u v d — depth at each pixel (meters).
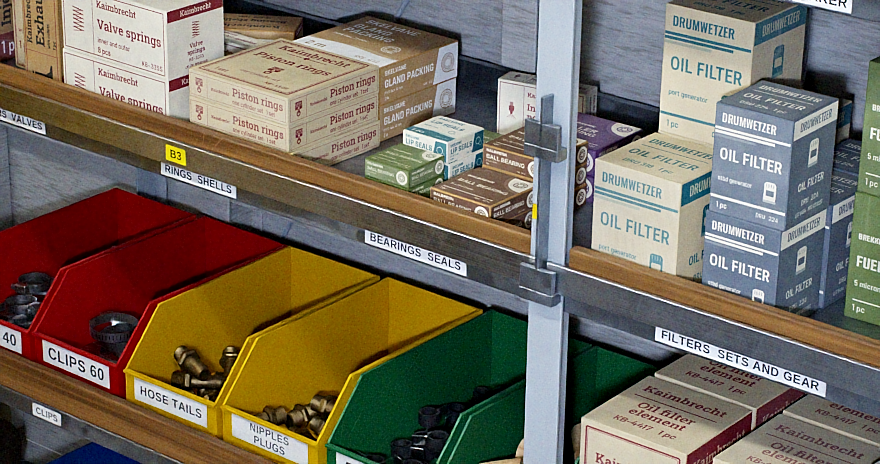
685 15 2.252
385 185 2.401
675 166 2.221
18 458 3.372
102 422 2.802
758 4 2.260
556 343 2.295
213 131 2.541
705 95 2.265
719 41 2.236
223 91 2.553
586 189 2.475
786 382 2.137
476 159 2.488
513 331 2.818
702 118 2.275
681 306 2.172
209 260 3.112
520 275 2.276
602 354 2.738
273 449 2.694
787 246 2.155
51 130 2.701
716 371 2.444
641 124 2.691
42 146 3.447
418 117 2.691
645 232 2.224
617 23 2.710
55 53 2.722
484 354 2.841
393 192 2.385
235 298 2.941
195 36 2.603
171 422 2.728
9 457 3.357
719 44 2.237
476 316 2.825
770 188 2.132
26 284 3.023
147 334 2.825
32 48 2.746
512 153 2.421
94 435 2.820
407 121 2.677
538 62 2.205
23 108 2.700
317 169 2.444
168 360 2.869
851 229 2.244
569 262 2.261
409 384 2.735
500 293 2.952
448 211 2.343
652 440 2.297
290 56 2.622
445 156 2.451
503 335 2.830
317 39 2.701
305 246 3.154
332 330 2.853
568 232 2.286
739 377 2.432
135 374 2.799
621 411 2.354
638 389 2.401
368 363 2.930
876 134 2.149
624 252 2.248
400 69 2.639
